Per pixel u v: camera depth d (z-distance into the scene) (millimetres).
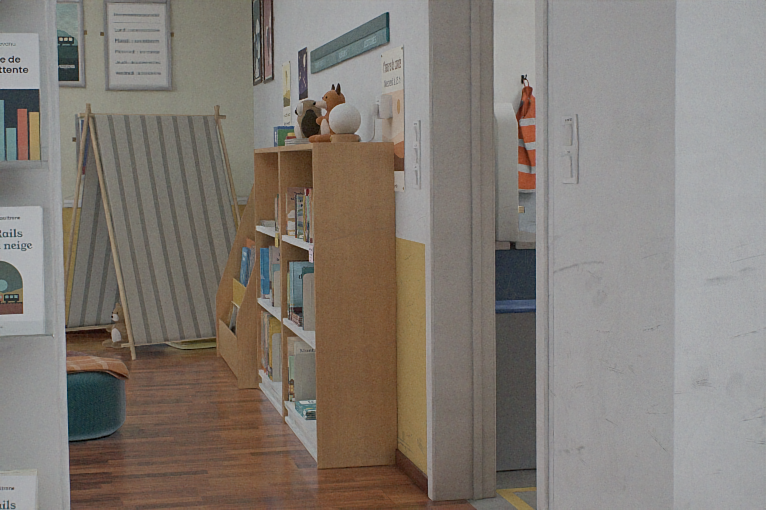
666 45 2565
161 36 8920
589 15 2955
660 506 2648
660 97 2598
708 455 2597
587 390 3026
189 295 8050
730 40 2549
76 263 8333
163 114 8285
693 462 2591
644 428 2716
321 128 5264
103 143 7979
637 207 2722
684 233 2555
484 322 4409
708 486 2601
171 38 8944
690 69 2536
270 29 8057
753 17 2556
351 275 4876
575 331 3092
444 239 4361
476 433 4416
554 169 3204
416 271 4602
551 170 3225
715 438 2597
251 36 9055
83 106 8853
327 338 4873
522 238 5586
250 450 5230
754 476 2620
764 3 2559
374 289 4898
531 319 4792
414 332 4654
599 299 2940
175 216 8161
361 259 4880
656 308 2643
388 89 4943
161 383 6860
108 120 8040
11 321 2137
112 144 8014
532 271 5385
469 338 4402
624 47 2767
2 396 2262
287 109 7486
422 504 4374
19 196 2246
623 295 2806
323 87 6338
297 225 5382
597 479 2980
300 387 5572
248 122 9090
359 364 4905
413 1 4546
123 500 4471
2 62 2137
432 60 4315
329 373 4883
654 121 2629
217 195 8352
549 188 3243
